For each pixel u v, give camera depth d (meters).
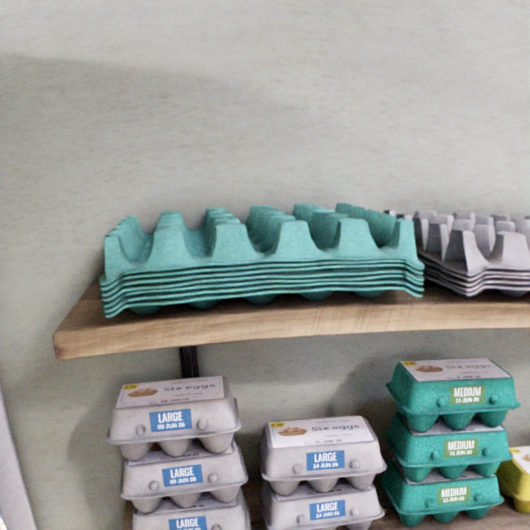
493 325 0.607
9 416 0.813
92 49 0.571
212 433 0.674
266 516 0.793
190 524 0.744
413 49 0.651
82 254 0.720
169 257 0.491
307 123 0.689
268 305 0.573
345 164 0.728
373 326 0.583
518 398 0.973
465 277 0.545
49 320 0.756
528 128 0.735
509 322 0.608
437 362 0.777
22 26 0.520
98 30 0.556
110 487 0.909
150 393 0.690
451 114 0.711
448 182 0.764
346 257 0.516
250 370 0.858
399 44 0.644
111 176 0.675
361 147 0.719
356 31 0.626
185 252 0.494
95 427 0.853
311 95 0.669
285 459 0.727
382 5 0.607
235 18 0.589
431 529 0.834
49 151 0.636
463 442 0.761
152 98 0.631
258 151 0.698
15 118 0.597
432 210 0.783
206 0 0.565
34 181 0.652
